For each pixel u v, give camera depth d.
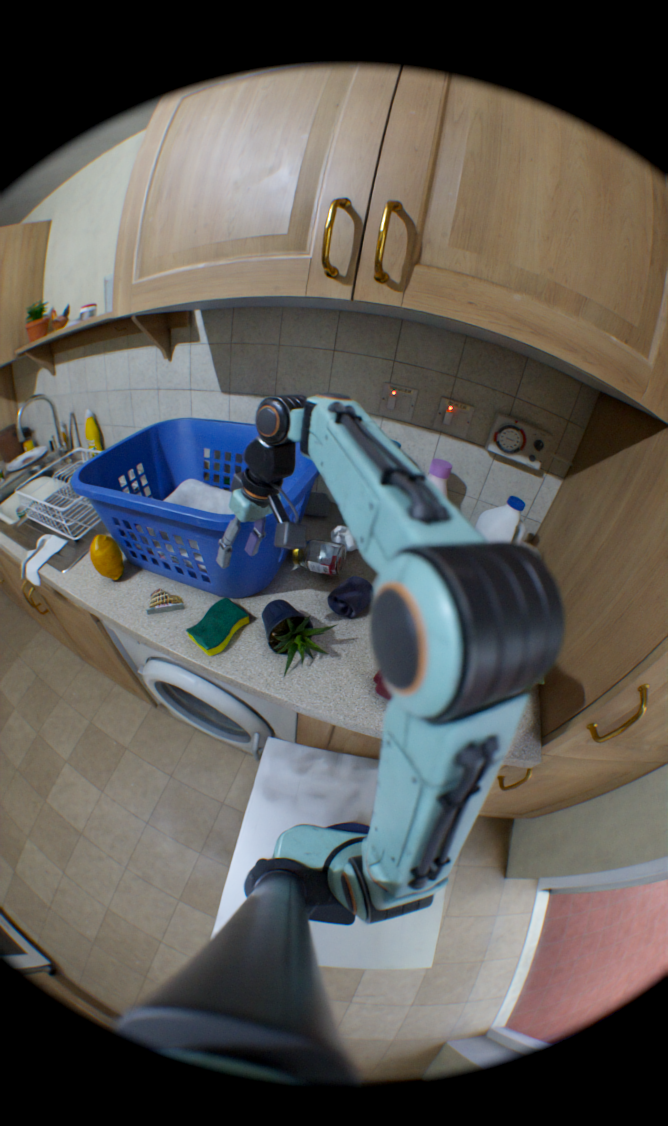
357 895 0.185
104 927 0.424
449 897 0.797
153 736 1.156
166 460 0.780
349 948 0.281
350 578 0.667
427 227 0.249
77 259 0.475
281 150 0.160
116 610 0.570
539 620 0.098
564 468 0.685
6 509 0.845
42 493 1.010
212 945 0.052
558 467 0.690
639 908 0.459
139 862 0.730
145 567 0.651
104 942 0.359
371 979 0.497
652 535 0.341
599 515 0.511
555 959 0.418
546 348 0.315
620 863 0.400
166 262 0.330
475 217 0.213
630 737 0.405
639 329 0.227
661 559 0.313
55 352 0.757
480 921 0.690
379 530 0.155
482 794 0.131
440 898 0.362
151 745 1.124
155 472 0.761
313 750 0.574
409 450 0.798
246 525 0.452
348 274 0.324
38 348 0.681
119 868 0.675
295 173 0.200
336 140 0.142
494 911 0.719
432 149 0.134
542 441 0.638
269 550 0.576
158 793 0.979
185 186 0.204
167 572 0.634
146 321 0.590
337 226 0.269
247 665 0.543
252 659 0.554
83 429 1.022
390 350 0.641
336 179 0.205
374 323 0.604
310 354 0.692
